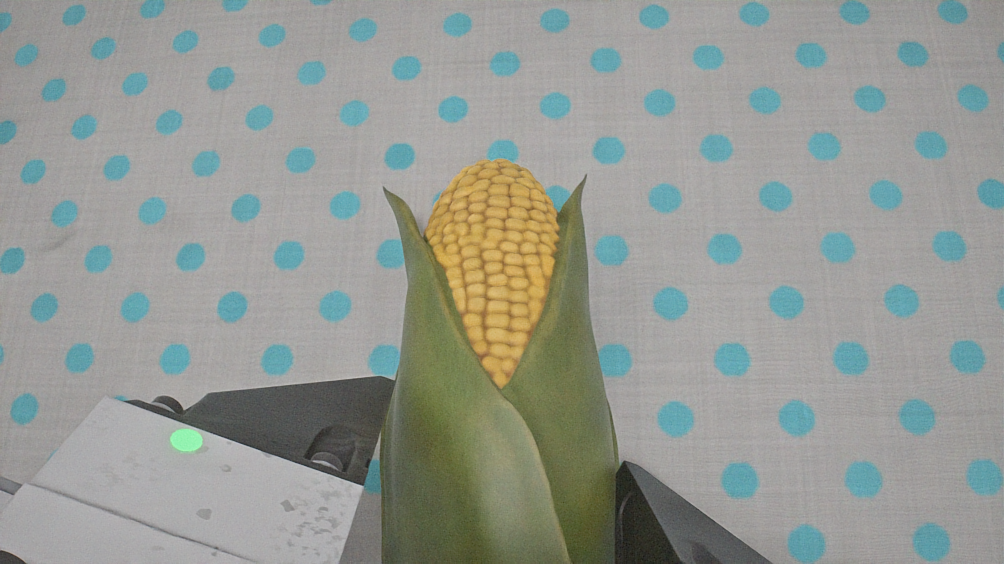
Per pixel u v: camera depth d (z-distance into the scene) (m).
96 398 0.245
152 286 0.256
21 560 0.086
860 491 0.212
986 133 0.242
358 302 0.246
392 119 0.267
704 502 0.216
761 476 0.216
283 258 0.254
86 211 0.269
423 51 0.275
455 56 0.272
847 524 0.210
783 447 0.218
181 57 0.286
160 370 0.246
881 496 0.211
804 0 0.265
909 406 0.218
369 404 0.158
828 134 0.248
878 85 0.252
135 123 0.278
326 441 0.135
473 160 0.258
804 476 0.215
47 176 0.275
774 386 0.224
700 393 0.226
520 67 0.268
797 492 0.214
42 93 0.288
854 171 0.243
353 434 0.139
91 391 0.246
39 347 0.253
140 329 0.251
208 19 0.290
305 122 0.270
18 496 0.091
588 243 0.245
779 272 0.235
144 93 0.282
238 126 0.273
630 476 0.179
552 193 0.251
